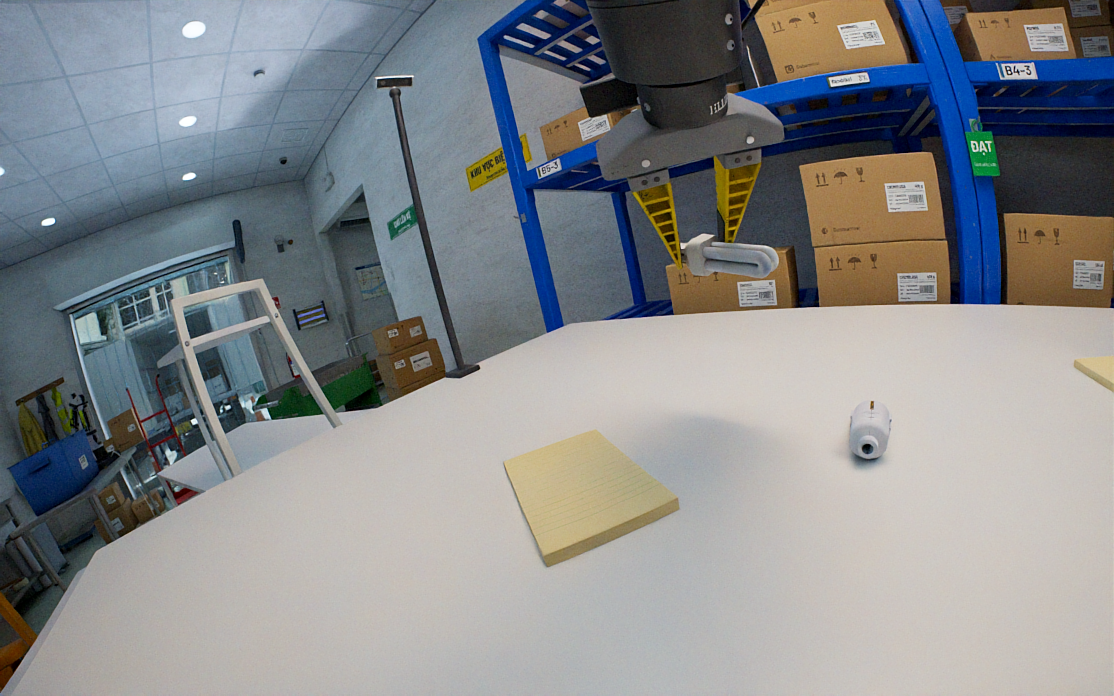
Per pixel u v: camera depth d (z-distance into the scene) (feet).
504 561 0.787
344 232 15.859
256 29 4.301
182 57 3.585
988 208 1.394
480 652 0.553
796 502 0.726
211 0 2.763
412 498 1.136
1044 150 1.587
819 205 2.312
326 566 0.838
